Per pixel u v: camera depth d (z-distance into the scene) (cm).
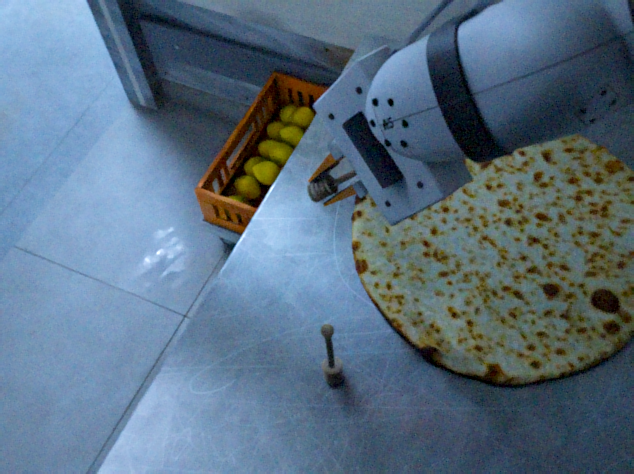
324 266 79.1
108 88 222.1
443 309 74.4
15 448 164.8
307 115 176.1
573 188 81.1
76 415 167.7
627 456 66.3
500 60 37.7
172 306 180.7
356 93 58.7
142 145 209.2
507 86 37.9
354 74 57.7
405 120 45.0
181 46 190.5
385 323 74.9
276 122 181.4
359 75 57.3
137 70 203.2
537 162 83.3
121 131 212.6
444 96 40.4
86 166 206.6
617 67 36.9
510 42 37.3
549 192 81.0
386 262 77.8
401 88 44.2
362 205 81.7
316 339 74.6
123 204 198.5
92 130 213.6
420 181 58.1
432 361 71.8
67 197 201.2
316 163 86.6
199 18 181.6
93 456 162.4
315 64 176.3
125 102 218.5
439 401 70.2
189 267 186.3
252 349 74.5
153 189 200.5
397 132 46.2
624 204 79.5
